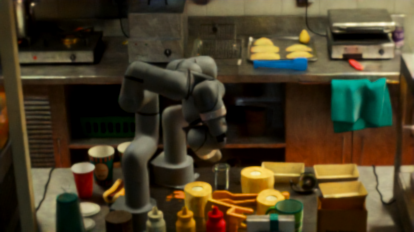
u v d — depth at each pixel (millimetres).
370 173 3298
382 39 4495
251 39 4827
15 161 2602
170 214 3052
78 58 4508
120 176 3326
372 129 4461
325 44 4739
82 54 4499
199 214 3027
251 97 5070
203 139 2973
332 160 4534
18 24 4532
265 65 4406
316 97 4406
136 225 2927
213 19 4898
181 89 2715
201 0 4880
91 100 4901
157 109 2934
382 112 4348
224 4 4884
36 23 4944
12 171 2922
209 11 4903
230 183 3253
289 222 2745
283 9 4883
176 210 3077
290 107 4432
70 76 4385
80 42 4628
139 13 4450
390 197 3123
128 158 2861
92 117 4616
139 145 2893
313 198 3132
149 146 2924
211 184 3249
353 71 4353
